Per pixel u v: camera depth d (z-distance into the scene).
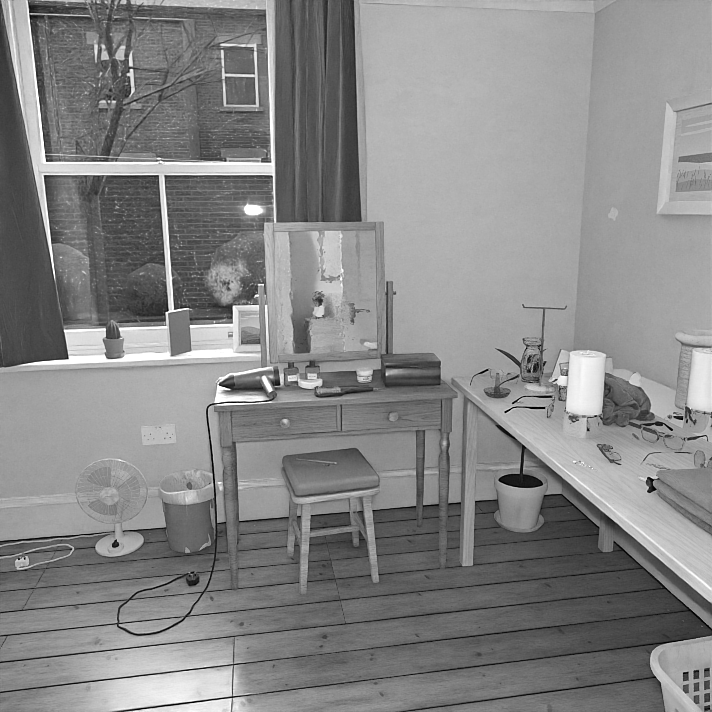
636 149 2.565
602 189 2.824
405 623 2.278
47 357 2.659
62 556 2.744
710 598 1.115
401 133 2.793
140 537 2.858
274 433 2.370
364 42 2.688
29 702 1.925
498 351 3.088
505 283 3.019
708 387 1.839
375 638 2.199
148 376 2.839
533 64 2.822
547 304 3.077
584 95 2.889
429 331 3.009
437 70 2.761
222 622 2.293
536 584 2.507
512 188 2.926
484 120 2.839
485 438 3.176
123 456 2.898
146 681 2.006
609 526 2.712
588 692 1.944
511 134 2.872
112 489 2.683
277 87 2.566
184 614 2.339
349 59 2.629
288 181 2.623
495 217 2.943
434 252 2.931
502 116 2.849
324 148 2.627
